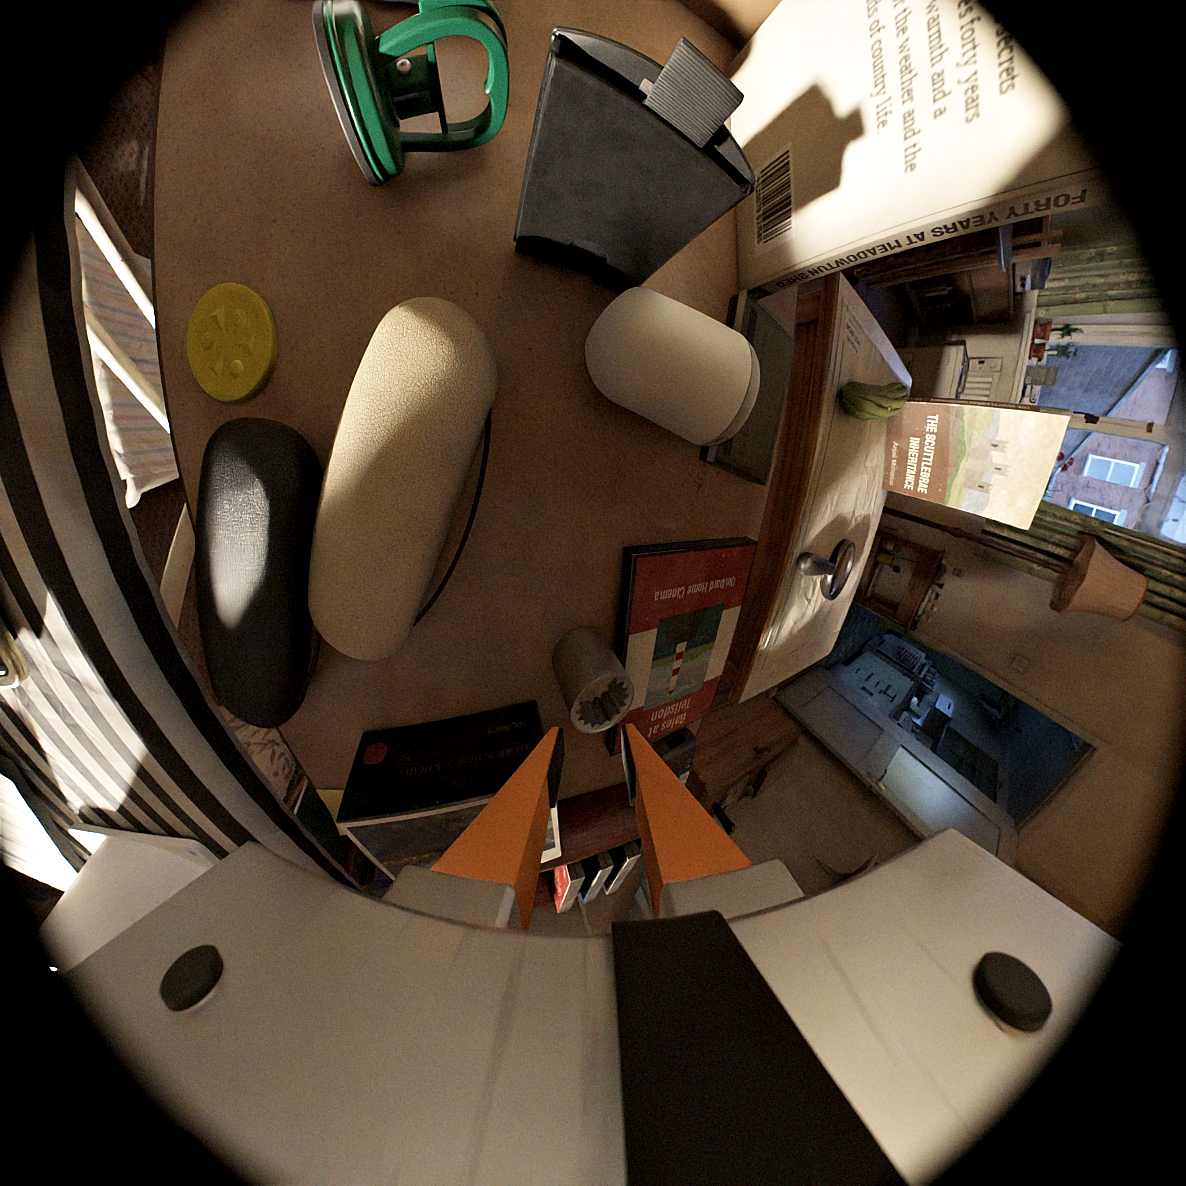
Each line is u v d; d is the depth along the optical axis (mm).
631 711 234
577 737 242
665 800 64
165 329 53
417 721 178
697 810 58
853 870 998
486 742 171
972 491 199
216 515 69
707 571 206
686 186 56
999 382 835
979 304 745
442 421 93
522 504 154
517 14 52
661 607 201
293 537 88
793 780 1570
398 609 113
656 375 106
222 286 58
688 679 248
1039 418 109
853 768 1440
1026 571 776
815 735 1759
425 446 93
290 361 86
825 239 87
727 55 77
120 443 221
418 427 90
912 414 234
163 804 69
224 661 84
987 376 869
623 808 275
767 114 80
